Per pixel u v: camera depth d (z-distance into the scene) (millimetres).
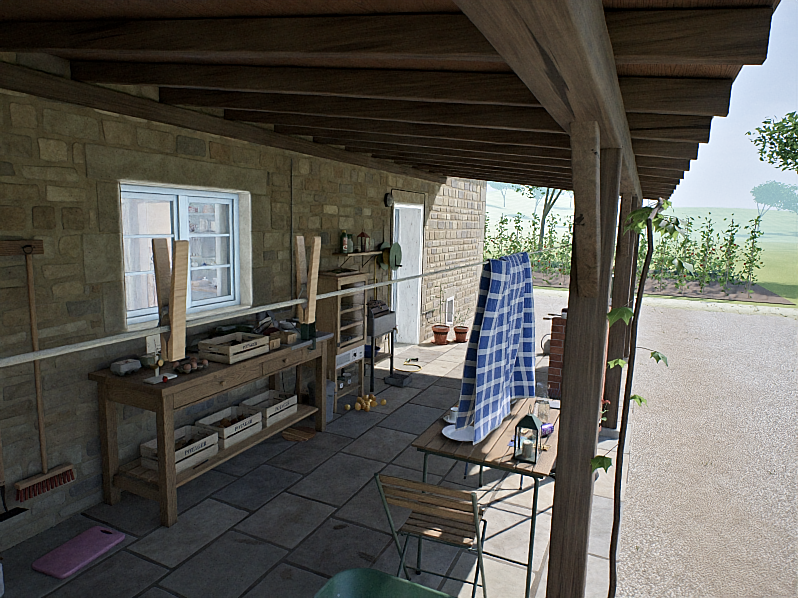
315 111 3021
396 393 5724
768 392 6107
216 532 3114
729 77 1657
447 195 8692
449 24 1415
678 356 7727
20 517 2959
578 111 1206
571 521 1967
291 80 2360
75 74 2978
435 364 6942
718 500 3635
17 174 2796
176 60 2580
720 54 1163
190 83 2620
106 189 3252
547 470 2447
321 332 4571
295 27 1624
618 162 1751
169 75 2672
